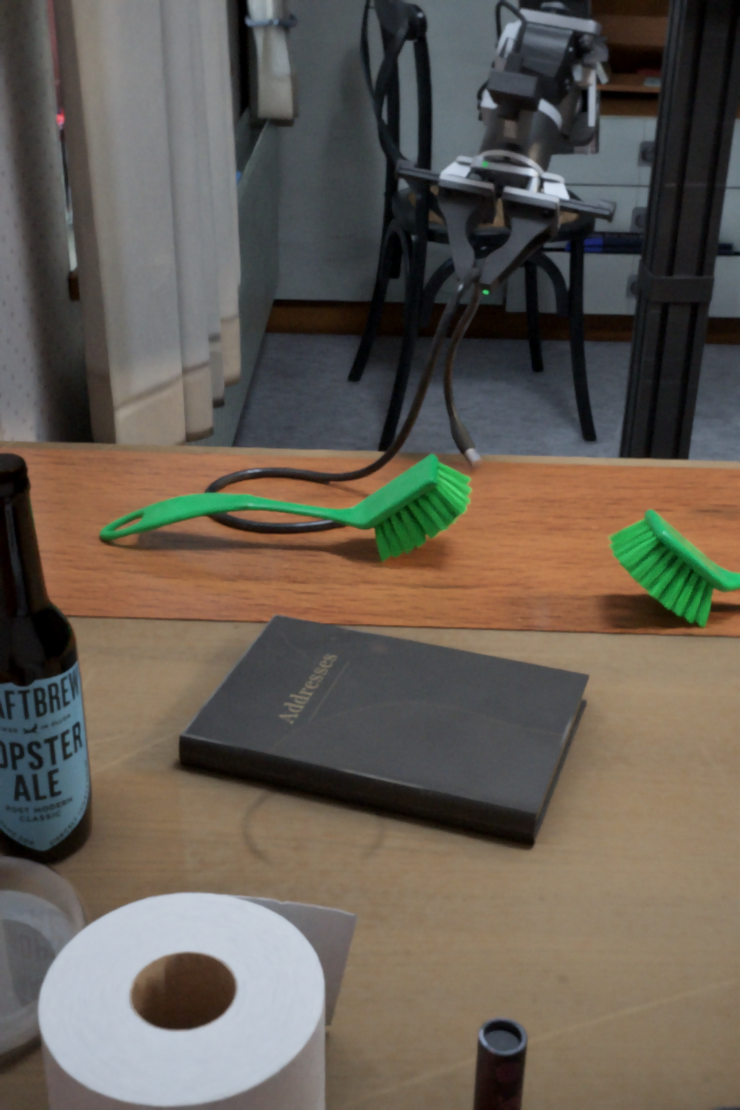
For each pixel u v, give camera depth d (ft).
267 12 9.522
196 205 5.041
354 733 2.766
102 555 3.519
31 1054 2.157
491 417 10.372
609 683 3.066
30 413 5.042
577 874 2.529
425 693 2.891
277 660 2.990
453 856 2.565
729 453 9.880
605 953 2.360
